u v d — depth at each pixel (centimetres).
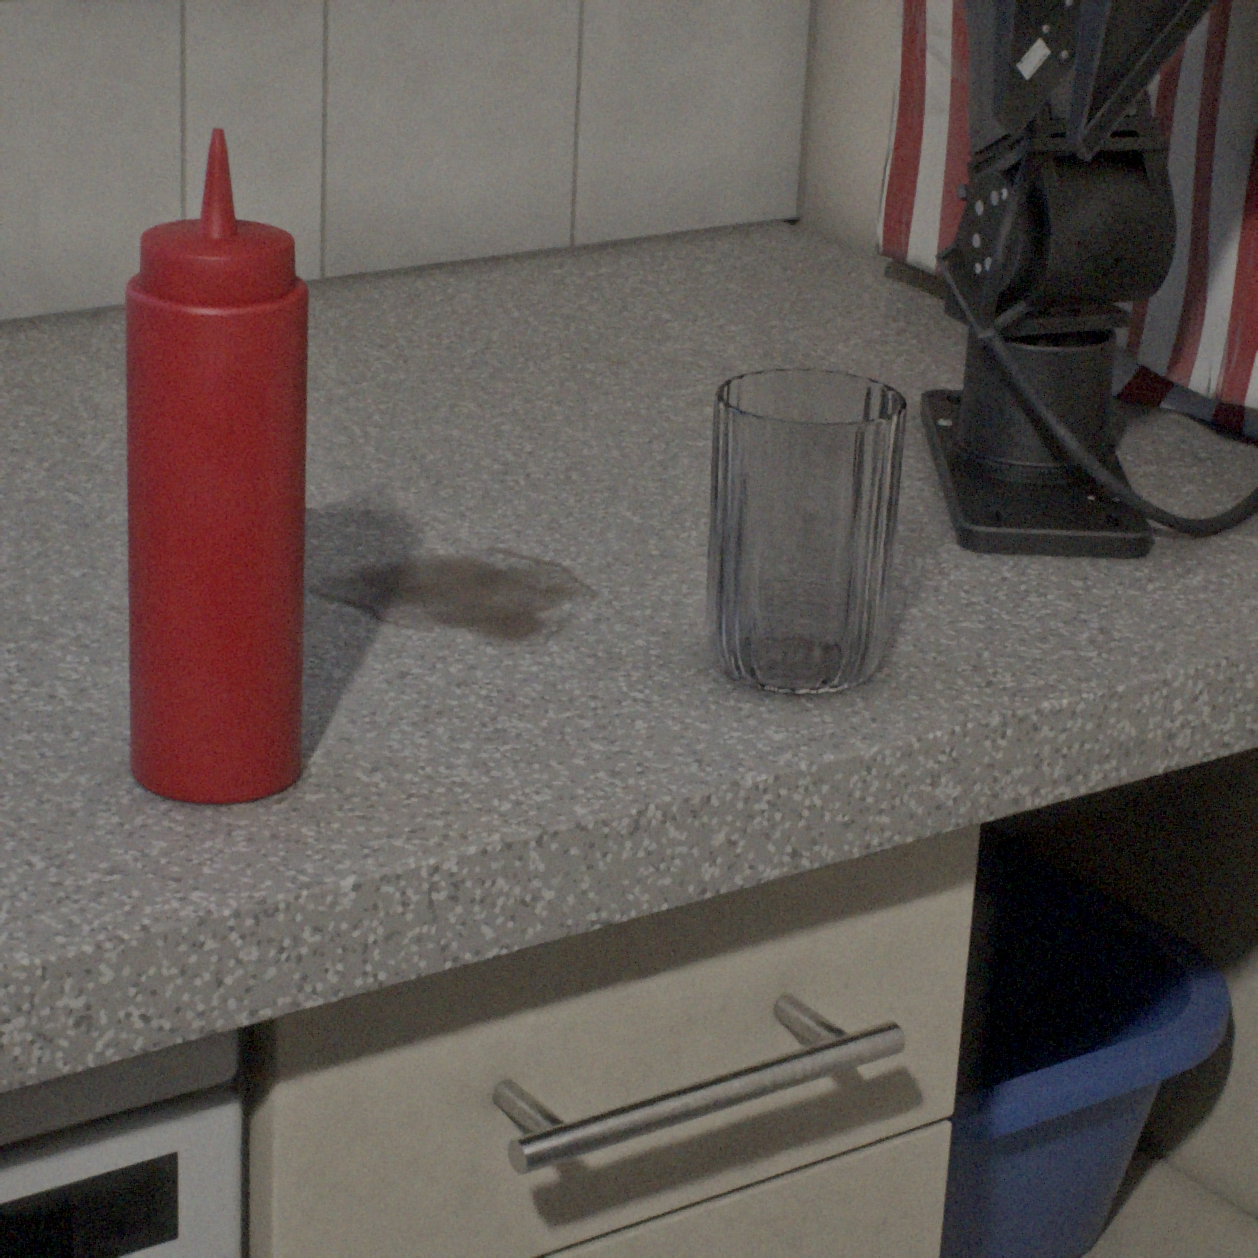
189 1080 100.9
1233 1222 155.4
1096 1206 149.7
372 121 158.4
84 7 147.4
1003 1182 143.9
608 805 102.4
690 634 116.8
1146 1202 156.7
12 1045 91.1
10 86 146.5
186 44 151.1
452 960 99.8
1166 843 156.5
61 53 147.5
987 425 132.4
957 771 110.5
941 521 129.9
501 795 102.7
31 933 92.2
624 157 168.2
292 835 99.2
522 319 154.9
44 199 149.3
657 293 160.5
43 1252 99.3
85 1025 92.4
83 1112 98.8
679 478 133.5
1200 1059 145.7
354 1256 106.5
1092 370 131.2
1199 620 120.7
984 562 125.6
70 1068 92.6
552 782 103.9
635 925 109.2
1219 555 127.7
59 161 149.2
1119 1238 153.5
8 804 100.3
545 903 101.3
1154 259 128.2
